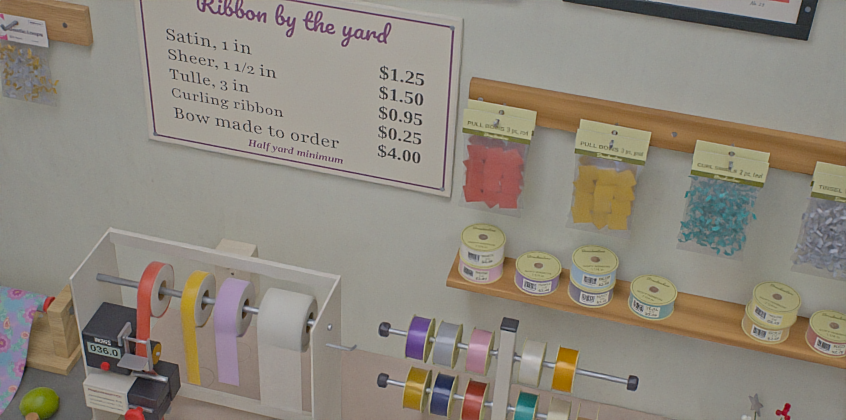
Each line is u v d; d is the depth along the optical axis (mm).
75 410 2324
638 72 1875
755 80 1832
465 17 1898
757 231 1986
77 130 2243
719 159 1840
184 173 2235
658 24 1820
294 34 1983
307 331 1953
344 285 2293
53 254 2451
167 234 2336
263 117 2098
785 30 1759
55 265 2469
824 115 1836
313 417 1961
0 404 2327
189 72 2083
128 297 2467
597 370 2252
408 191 2125
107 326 1999
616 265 2035
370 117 2039
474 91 1948
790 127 1862
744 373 2165
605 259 2046
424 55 1942
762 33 1771
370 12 1923
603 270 2023
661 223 2026
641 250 2068
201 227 2303
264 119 2100
